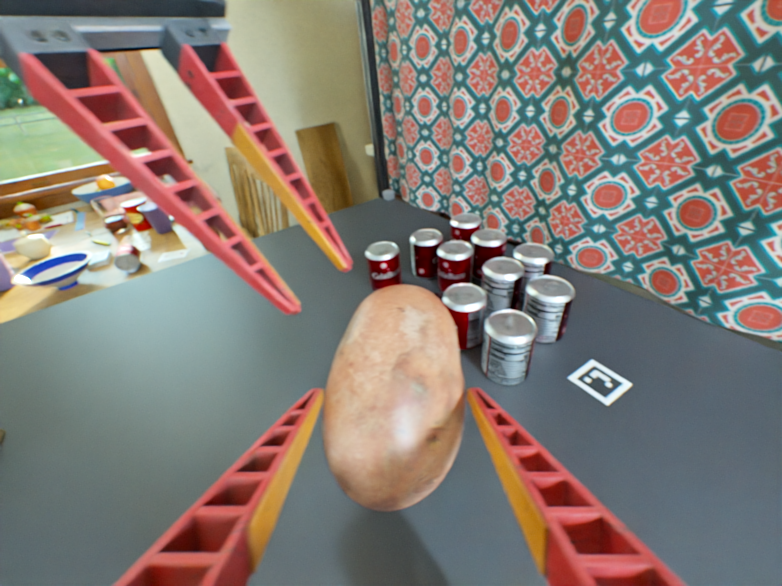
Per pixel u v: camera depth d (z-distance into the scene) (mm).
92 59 121
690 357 483
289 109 2190
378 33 925
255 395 507
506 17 620
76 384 566
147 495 400
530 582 300
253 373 545
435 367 147
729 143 448
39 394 555
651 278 602
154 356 604
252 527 79
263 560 335
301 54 2094
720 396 428
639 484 356
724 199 471
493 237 649
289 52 2053
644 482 357
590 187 605
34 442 478
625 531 74
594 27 510
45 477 432
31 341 680
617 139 545
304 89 2189
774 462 360
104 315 732
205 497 86
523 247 609
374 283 678
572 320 570
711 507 333
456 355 163
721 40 423
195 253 1148
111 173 1866
